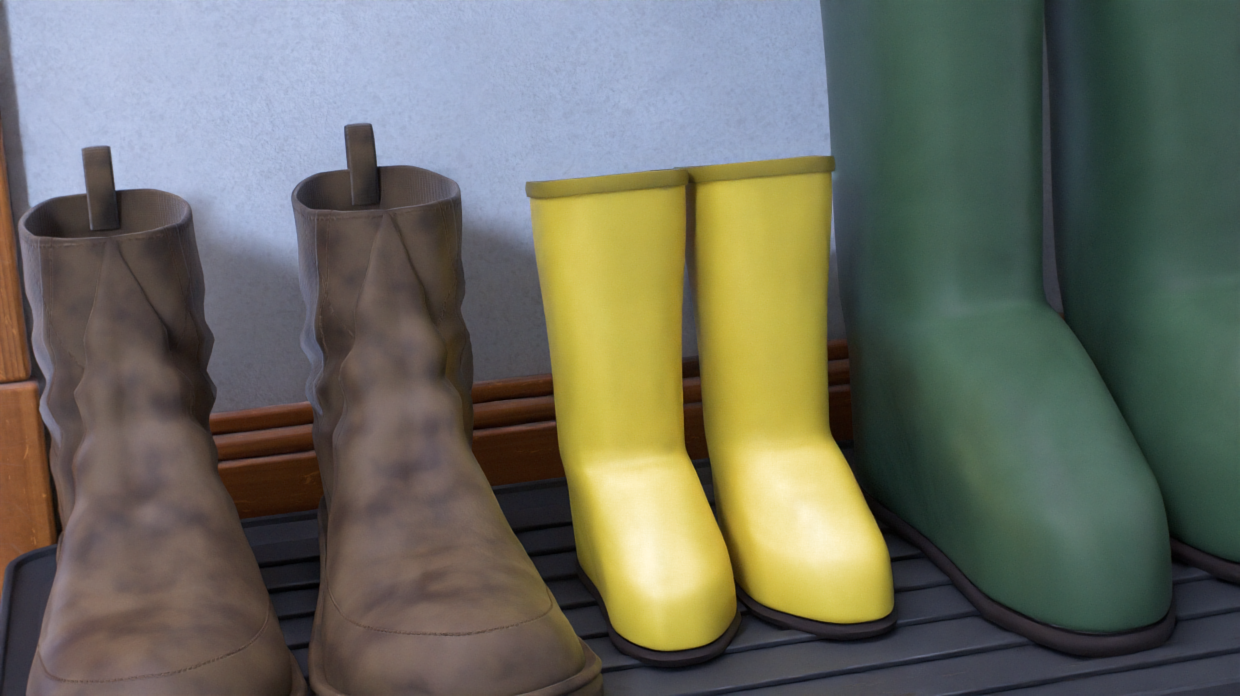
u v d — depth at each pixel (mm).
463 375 915
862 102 923
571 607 899
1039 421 839
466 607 749
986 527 841
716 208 877
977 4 880
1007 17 886
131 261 840
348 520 825
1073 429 835
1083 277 983
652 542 836
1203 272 934
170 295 853
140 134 1015
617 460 878
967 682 781
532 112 1063
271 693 743
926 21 882
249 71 1023
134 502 808
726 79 1086
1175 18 909
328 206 955
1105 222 959
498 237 1070
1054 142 1003
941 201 900
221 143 1025
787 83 1095
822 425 904
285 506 1049
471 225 1066
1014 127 896
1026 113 899
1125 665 789
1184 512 898
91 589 775
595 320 865
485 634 736
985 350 876
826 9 948
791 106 1098
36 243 844
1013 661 807
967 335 888
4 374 1000
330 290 874
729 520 895
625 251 858
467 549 802
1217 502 876
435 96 1048
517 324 1082
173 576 780
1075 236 987
